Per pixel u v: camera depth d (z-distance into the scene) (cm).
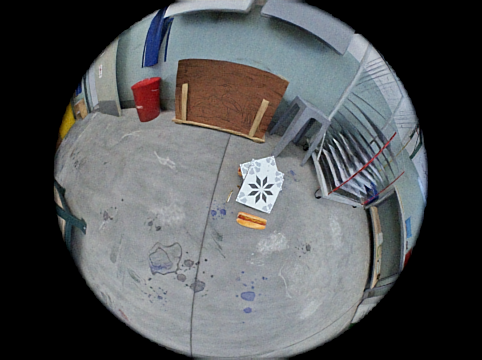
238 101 69.6
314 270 50.2
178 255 42.0
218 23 28.0
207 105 73.2
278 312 32.2
